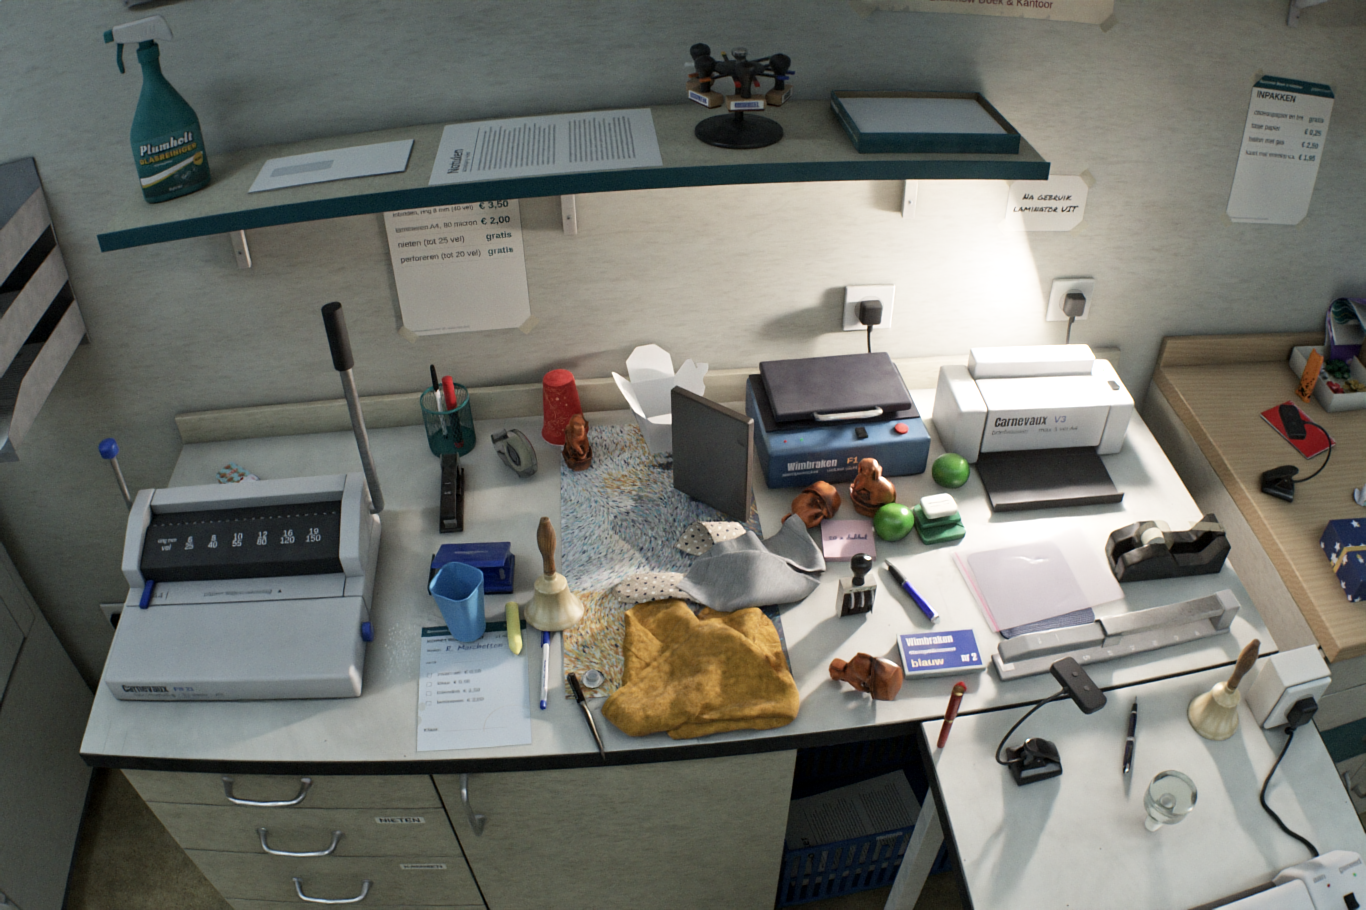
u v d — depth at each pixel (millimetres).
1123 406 1560
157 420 1675
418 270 1554
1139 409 1890
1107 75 1436
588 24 1335
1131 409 1565
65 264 1451
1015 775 1154
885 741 2221
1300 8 1334
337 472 1629
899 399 1576
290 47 1295
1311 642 1324
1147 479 1583
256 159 1343
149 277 1494
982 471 1597
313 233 1490
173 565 1338
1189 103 1472
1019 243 1627
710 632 1310
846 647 1338
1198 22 1377
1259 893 913
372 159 1298
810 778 2118
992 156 1285
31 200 1323
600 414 1738
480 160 1281
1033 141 1507
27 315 1323
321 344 1619
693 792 1373
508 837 1418
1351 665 1327
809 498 1516
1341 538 1354
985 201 1571
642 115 1389
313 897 1462
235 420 1674
